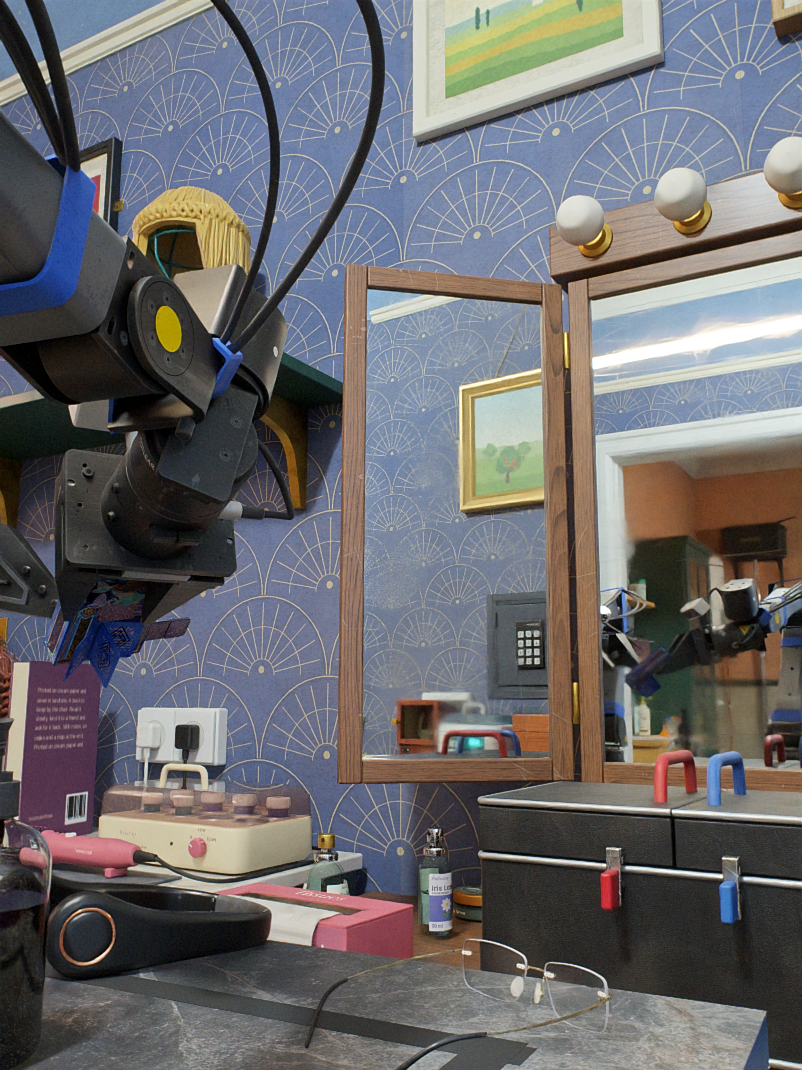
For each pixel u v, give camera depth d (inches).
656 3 52.96
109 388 16.97
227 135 70.08
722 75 51.35
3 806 20.58
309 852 51.22
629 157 53.41
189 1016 22.99
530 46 57.32
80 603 23.81
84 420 22.64
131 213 74.22
